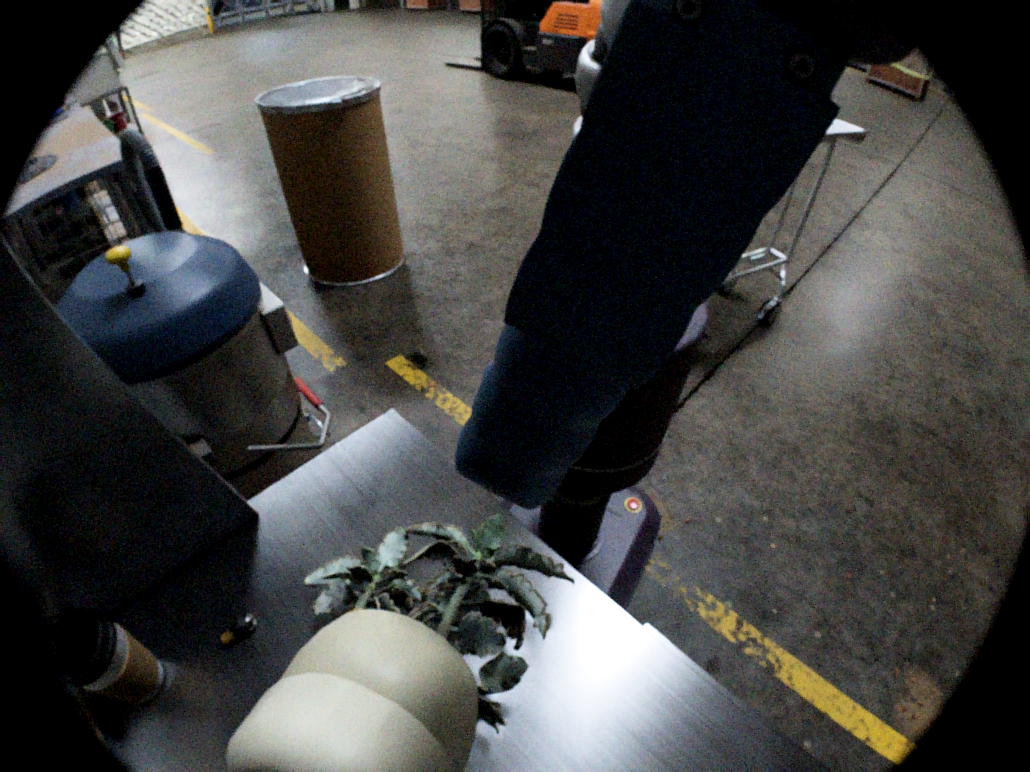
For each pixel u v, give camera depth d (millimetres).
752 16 64
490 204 3179
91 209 1809
